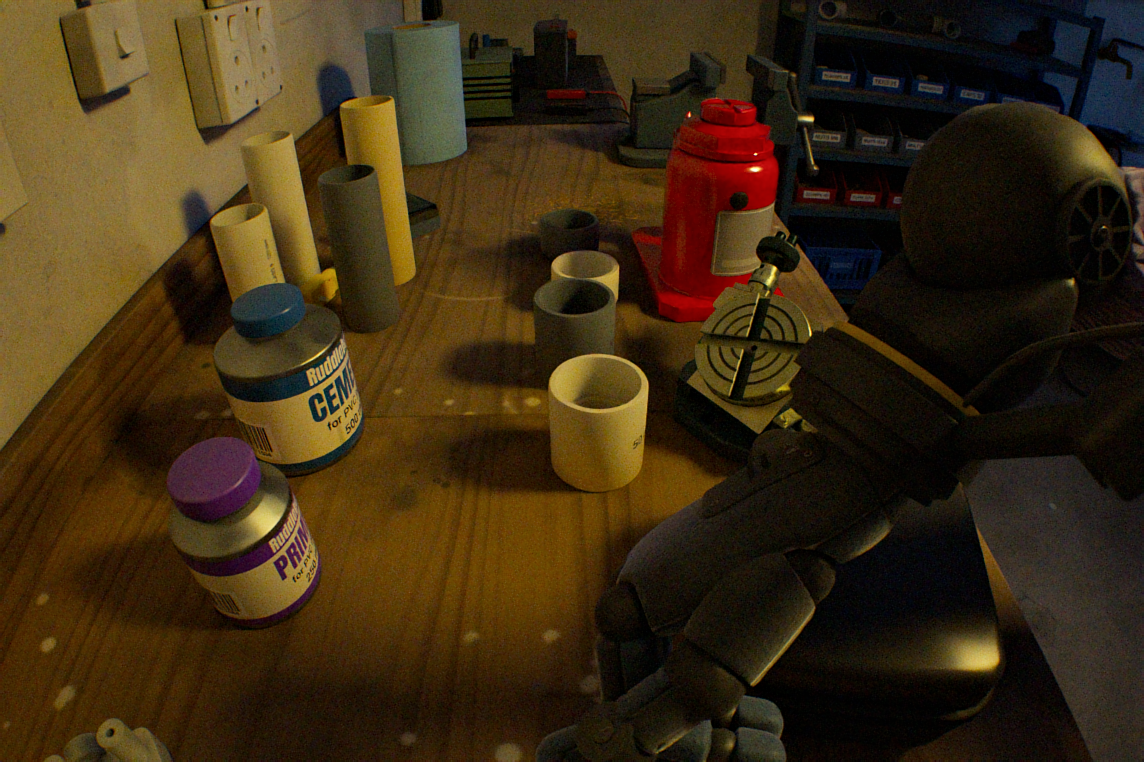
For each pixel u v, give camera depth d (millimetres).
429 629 332
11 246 338
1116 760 994
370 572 360
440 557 371
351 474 422
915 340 161
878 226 2399
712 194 518
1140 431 96
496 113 1248
